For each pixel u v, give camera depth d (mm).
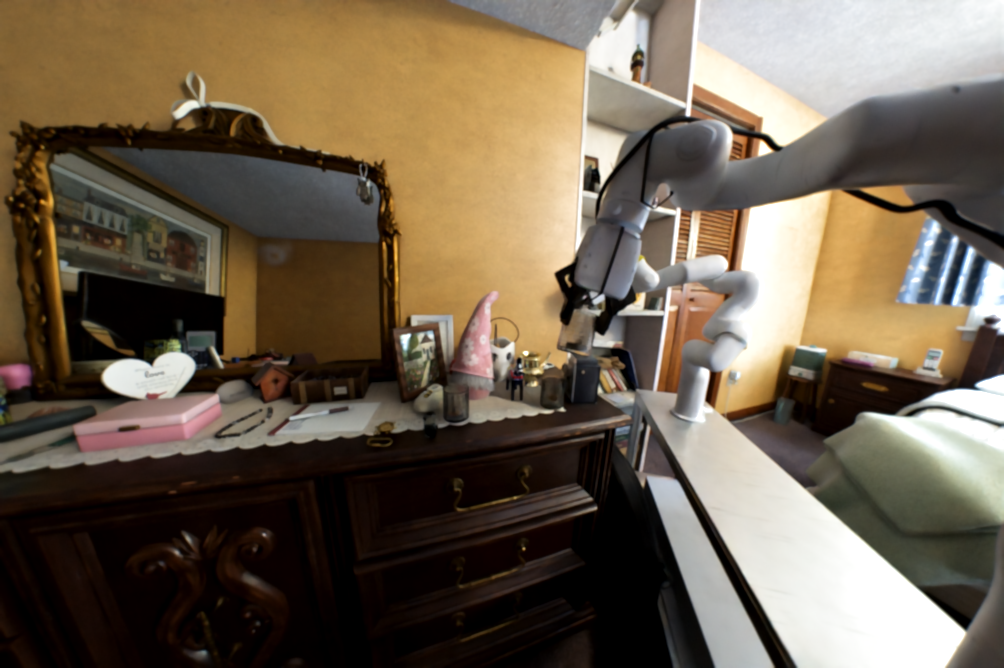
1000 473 567
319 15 637
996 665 191
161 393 535
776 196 293
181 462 382
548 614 693
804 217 1895
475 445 492
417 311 868
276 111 649
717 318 857
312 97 668
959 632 303
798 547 431
